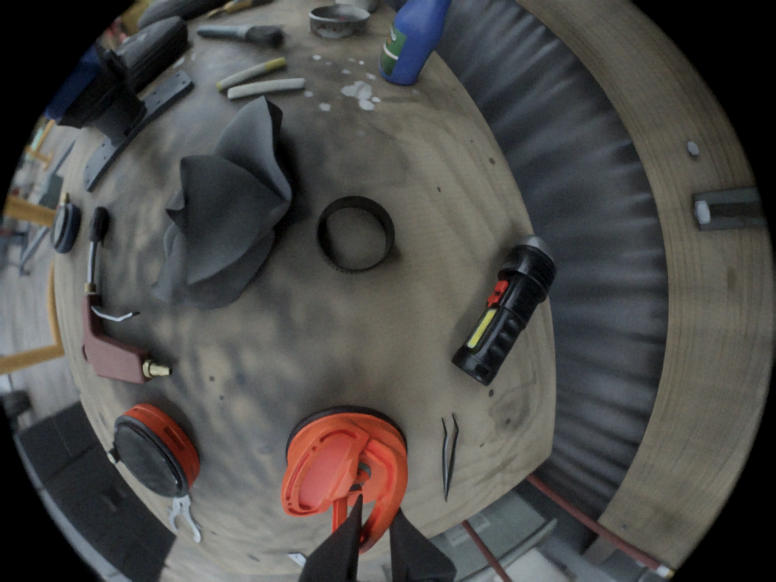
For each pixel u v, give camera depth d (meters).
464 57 0.243
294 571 0.165
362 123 0.170
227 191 0.091
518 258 0.178
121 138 0.075
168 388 0.134
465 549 0.286
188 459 0.123
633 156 0.111
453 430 0.210
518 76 0.187
